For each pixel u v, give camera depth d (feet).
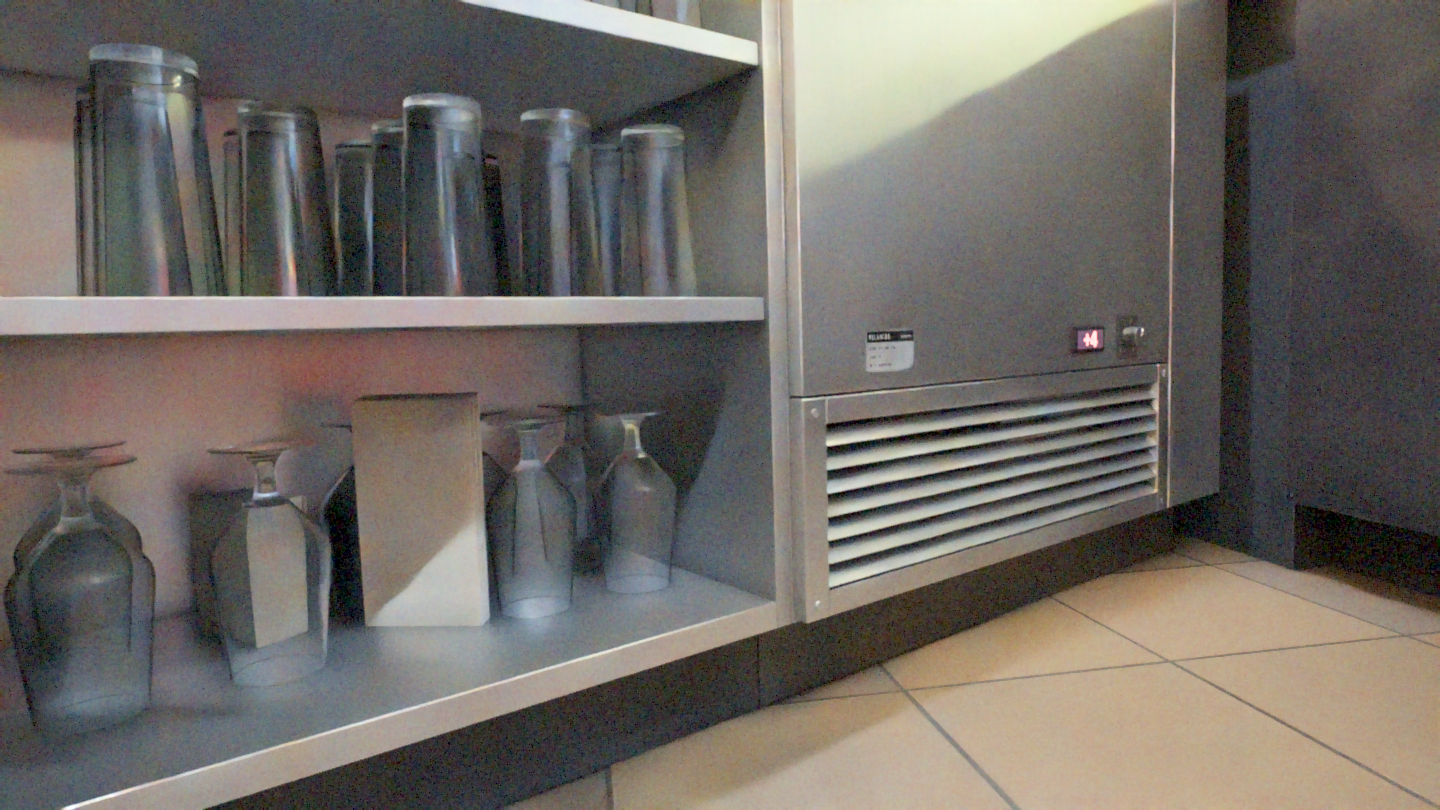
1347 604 3.578
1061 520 3.414
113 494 2.470
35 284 2.342
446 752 2.107
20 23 1.961
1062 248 3.301
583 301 2.123
